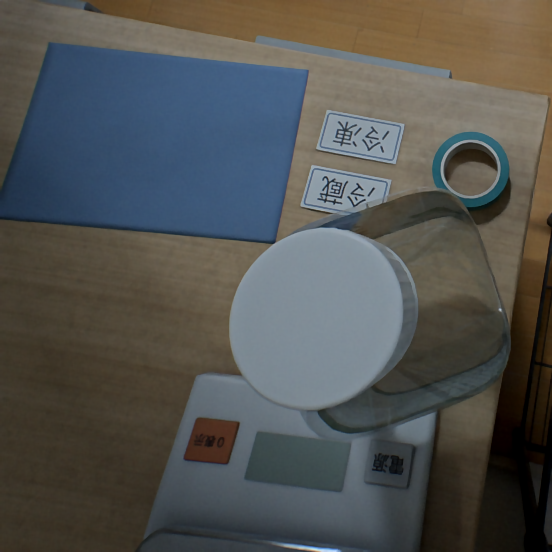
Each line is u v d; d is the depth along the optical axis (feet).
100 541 0.968
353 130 1.113
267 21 4.330
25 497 0.990
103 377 1.028
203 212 1.089
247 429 0.946
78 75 1.169
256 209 1.086
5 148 1.139
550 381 3.347
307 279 0.347
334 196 1.083
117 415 1.011
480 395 0.988
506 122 1.107
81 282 1.070
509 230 1.055
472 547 0.939
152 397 1.015
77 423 1.012
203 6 4.381
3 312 1.063
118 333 1.044
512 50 4.185
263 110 1.135
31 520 0.981
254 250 1.068
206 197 1.096
